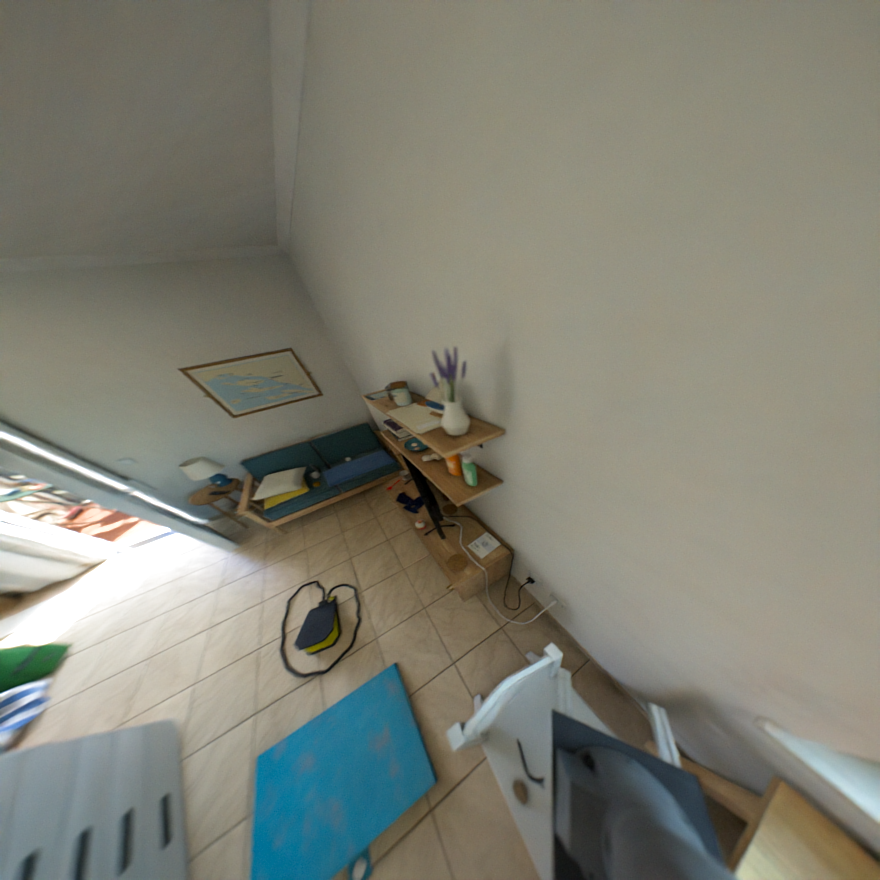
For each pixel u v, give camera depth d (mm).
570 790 428
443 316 573
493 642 1232
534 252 326
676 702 698
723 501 308
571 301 323
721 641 438
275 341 1791
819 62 140
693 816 451
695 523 354
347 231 726
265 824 850
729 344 229
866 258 159
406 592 1522
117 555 2220
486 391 601
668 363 275
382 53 343
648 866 277
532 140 263
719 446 280
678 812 454
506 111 267
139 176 742
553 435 494
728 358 235
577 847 384
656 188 213
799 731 409
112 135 596
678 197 206
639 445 357
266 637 1415
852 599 260
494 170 310
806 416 216
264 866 782
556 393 428
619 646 799
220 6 404
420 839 799
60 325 1296
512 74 247
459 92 293
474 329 510
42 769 772
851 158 147
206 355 1653
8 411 1390
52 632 1648
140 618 1640
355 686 1163
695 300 231
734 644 418
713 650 466
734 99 165
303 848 800
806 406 213
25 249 1040
